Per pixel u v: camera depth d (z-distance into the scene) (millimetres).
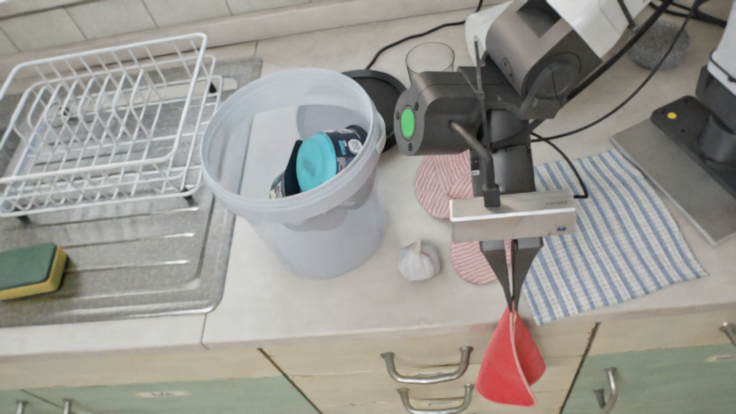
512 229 398
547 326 688
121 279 751
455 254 676
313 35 996
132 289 737
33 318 728
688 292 601
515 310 528
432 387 888
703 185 667
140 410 995
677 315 667
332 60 944
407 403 876
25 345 709
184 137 900
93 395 919
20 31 1017
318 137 631
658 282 613
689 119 717
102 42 1017
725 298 590
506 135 470
